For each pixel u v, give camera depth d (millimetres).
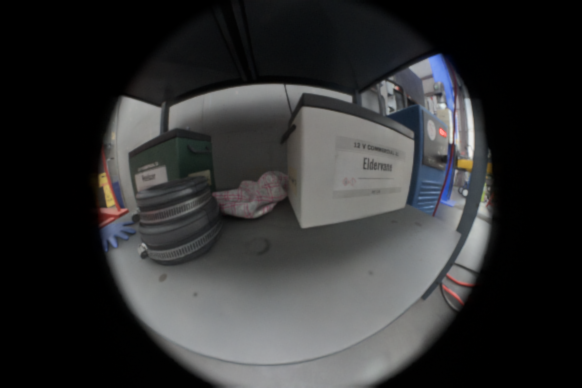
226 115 484
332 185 185
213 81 273
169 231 86
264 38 148
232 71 254
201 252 122
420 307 128
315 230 193
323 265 122
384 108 591
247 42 148
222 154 539
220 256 126
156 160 174
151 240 71
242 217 234
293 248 152
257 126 532
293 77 386
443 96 438
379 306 63
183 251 99
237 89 450
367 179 196
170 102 293
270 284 99
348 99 551
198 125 463
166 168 187
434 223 158
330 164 174
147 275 56
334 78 325
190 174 240
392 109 817
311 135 157
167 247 84
